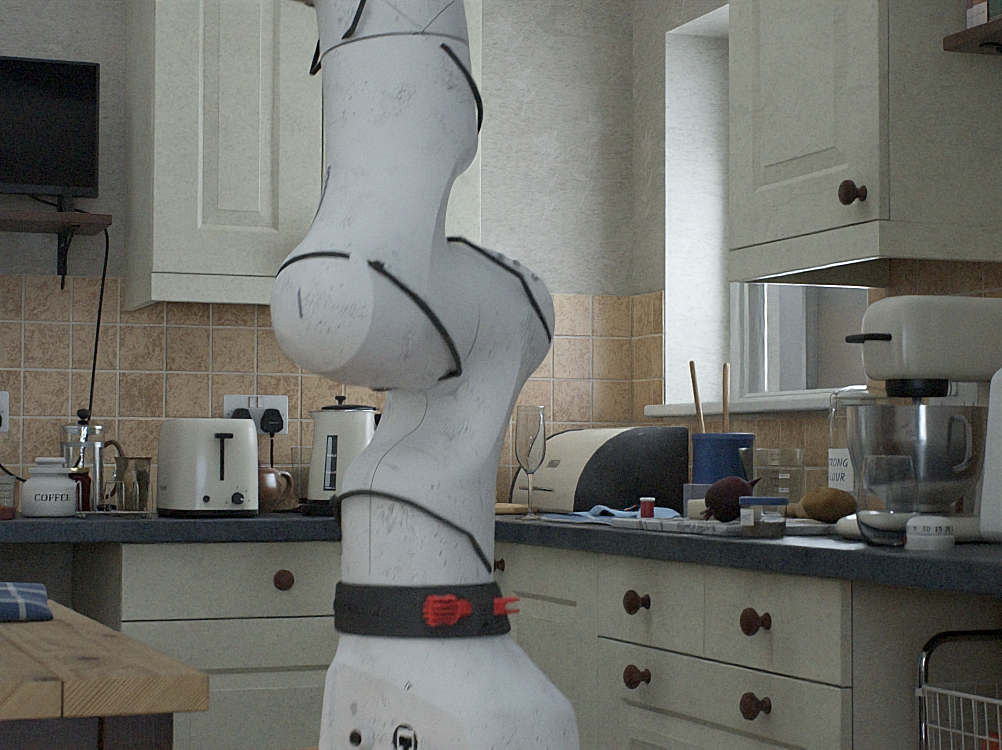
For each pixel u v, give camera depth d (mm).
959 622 2677
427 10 1409
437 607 1345
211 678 3686
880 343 2794
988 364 2803
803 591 2703
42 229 4097
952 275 3403
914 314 2768
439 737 1317
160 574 3652
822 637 2653
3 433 4119
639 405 4590
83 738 1696
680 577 3060
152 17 3969
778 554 2709
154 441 4231
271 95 4037
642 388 4576
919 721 2589
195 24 3979
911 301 2774
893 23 3049
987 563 2253
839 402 3452
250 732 3702
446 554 1376
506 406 1425
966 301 2800
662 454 4128
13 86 4031
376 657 1365
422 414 1436
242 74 4010
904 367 2766
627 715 3252
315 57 1484
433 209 1375
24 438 4133
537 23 4595
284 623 3733
